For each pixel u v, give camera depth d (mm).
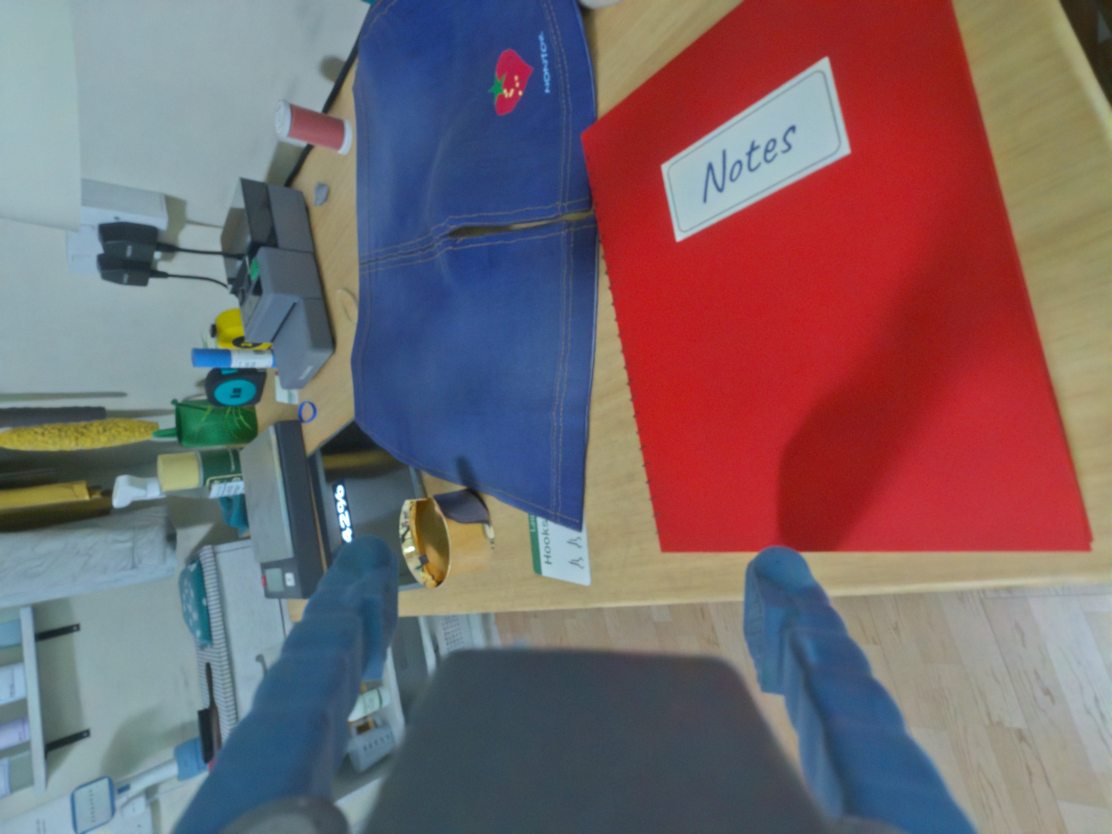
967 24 164
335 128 474
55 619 1460
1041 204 155
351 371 491
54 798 1367
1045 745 846
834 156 182
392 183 419
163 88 489
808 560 211
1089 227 148
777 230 198
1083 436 152
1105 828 802
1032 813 864
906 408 172
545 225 304
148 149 550
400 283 427
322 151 537
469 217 333
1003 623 873
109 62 455
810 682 113
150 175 583
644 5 248
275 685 107
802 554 213
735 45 205
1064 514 147
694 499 233
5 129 168
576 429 293
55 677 1429
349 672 126
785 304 198
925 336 167
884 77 170
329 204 533
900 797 80
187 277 697
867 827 71
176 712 1566
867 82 174
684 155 224
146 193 600
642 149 239
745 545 217
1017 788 875
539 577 334
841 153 180
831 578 205
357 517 516
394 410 437
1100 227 147
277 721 95
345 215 507
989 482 158
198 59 471
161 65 468
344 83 489
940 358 165
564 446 300
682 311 230
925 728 965
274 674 110
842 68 179
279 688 106
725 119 210
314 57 496
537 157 304
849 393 184
